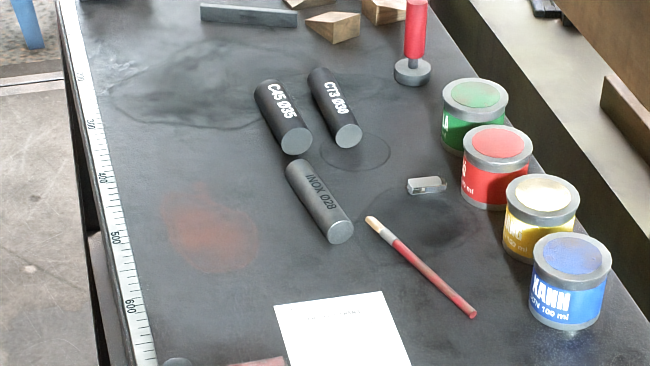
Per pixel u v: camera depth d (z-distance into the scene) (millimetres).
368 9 1585
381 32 1566
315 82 1424
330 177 1321
